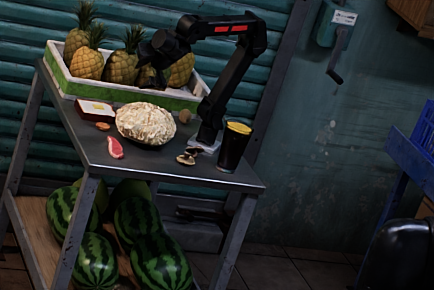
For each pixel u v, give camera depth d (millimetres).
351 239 5443
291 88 4993
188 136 4063
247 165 3990
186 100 4178
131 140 3890
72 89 4026
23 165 4425
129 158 3760
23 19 4442
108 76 4122
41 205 4469
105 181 4851
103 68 4101
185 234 4979
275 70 4843
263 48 3909
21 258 4574
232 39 4751
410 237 3129
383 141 5258
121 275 4181
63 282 3806
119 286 4110
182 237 4981
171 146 3943
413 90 5188
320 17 4844
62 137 4704
